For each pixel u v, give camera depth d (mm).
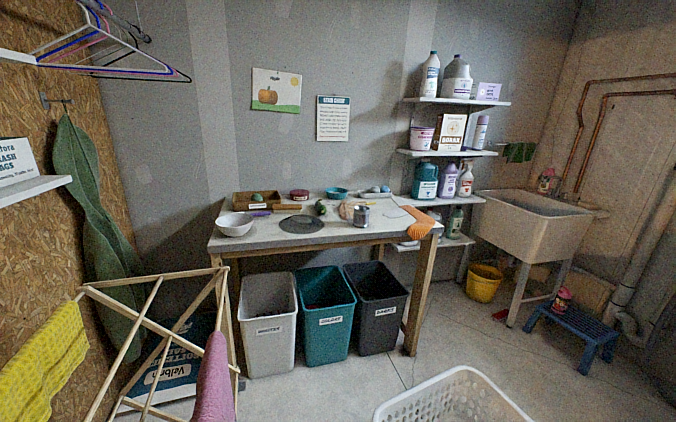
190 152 1495
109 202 1333
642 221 1555
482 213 1995
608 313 1670
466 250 2205
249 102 1484
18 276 824
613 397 1413
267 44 1411
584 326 1594
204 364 531
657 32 1459
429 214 1882
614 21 1630
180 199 1567
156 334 1574
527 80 1881
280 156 1628
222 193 1615
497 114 1914
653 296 1526
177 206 1576
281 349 1400
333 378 1459
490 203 1912
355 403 1337
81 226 1120
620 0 1599
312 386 1413
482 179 2081
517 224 1721
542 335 1805
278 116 1547
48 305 931
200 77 1386
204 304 1842
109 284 775
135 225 1553
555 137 1989
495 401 1147
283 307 1743
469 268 2199
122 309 783
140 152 1433
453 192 1868
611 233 1697
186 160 1504
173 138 1450
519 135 2027
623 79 1534
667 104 1437
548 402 1376
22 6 889
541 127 2053
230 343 1235
